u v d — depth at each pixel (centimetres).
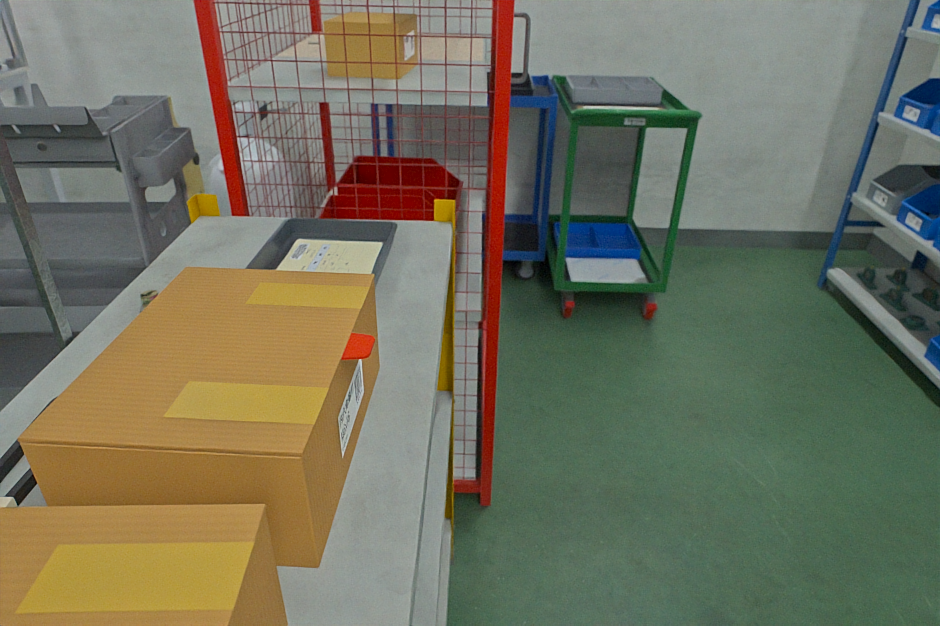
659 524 178.5
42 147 131.5
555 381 235.1
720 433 212.0
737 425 215.6
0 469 62.8
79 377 56.2
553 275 275.4
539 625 151.6
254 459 49.1
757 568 166.5
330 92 128.4
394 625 50.8
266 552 44.6
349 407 64.2
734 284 304.4
